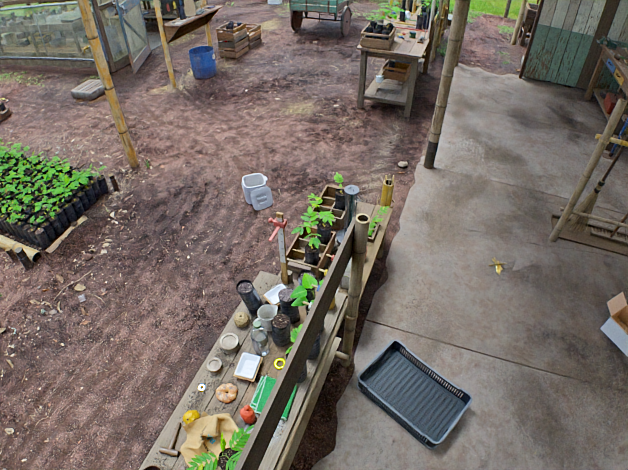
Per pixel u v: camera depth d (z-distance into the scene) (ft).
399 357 8.088
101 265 10.004
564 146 14.190
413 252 10.238
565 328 8.439
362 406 7.350
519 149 13.938
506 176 12.687
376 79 16.550
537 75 18.596
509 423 6.976
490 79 18.759
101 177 11.909
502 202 11.702
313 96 17.020
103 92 18.129
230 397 5.365
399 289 9.375
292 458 6.084
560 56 17.516
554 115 16.087
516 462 6.444
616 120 7.707
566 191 12.128
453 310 8.906
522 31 24.115
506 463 6.447
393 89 15.581
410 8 26.276
